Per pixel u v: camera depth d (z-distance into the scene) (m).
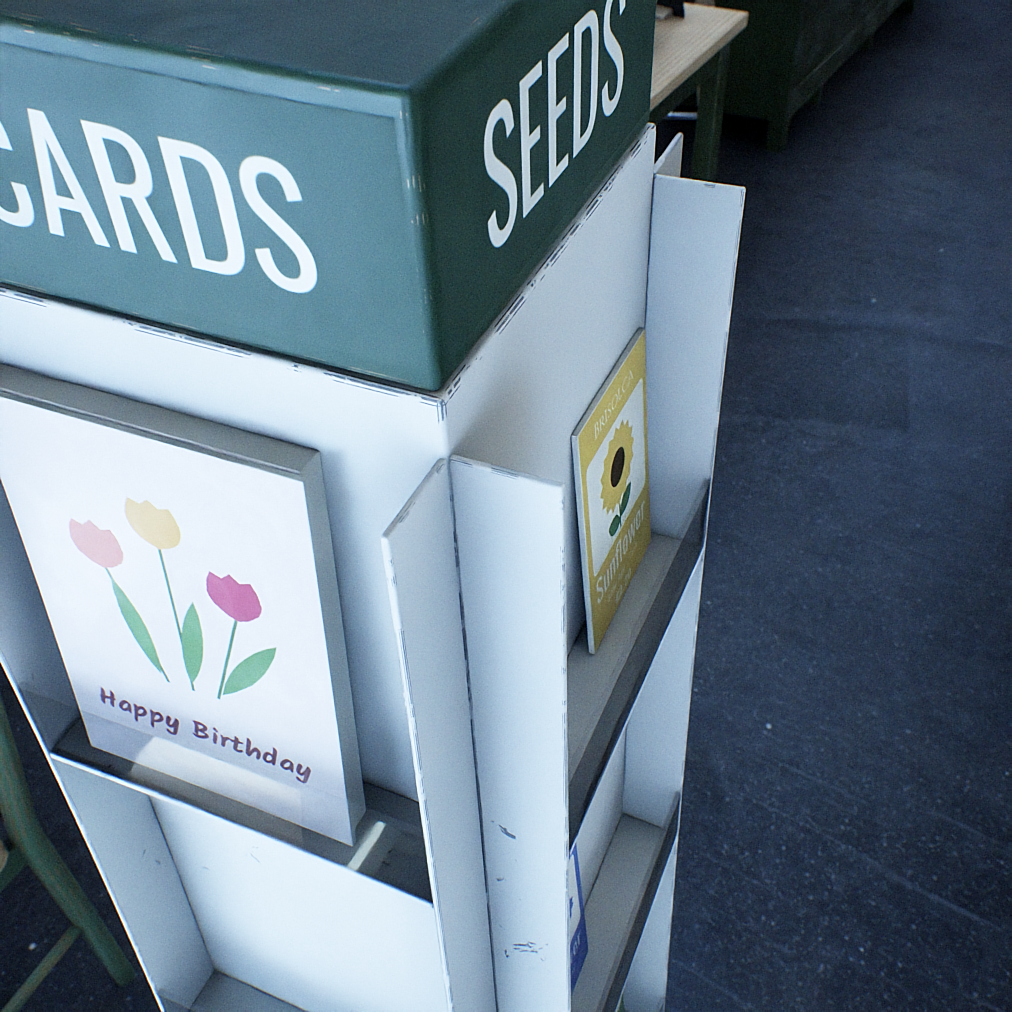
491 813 0.449
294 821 0.461
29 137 0.328
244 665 0.414
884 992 1.786
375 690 0.430
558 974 0.506
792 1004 1.775
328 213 0.299
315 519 0.365
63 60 0.306
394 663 0.413
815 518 2.538
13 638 0.458
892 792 2.031
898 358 2.954
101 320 0.362
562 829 0.434
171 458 0.365
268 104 0.286
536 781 0.421
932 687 2.192
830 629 2.303
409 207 0.288
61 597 0.438
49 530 0.416
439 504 0.338
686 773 2.070
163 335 0.355
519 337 0.365
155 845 0.588
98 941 1.743
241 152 0.299
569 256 0.390
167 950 0.627
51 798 2.099
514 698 0.395
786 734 2.124
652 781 0.706
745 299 3.190
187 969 0.652
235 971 0.669
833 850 1.954
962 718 2.139
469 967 0.492
